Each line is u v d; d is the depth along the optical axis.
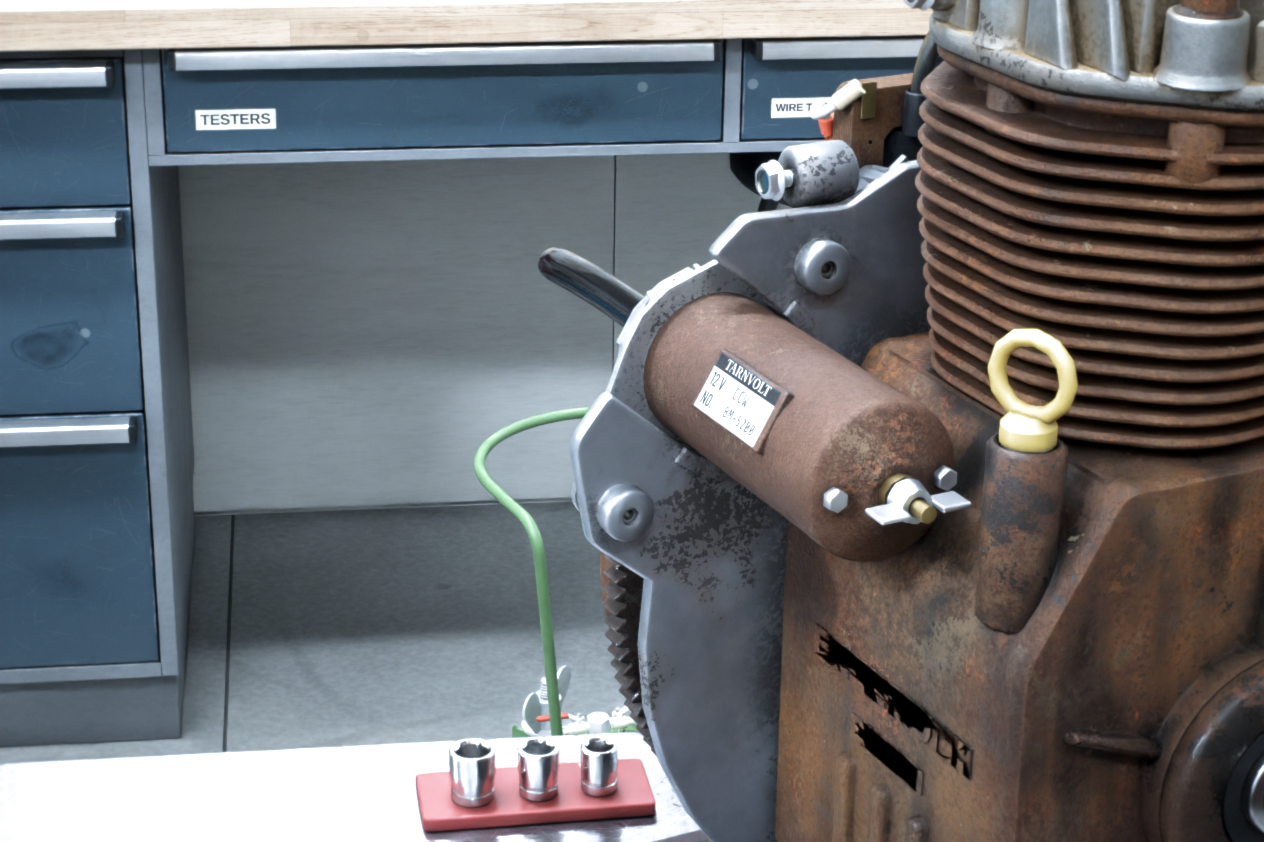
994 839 0.859
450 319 3.619
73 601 2.984
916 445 0.850
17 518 2.937
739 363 0.888
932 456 0.855
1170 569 0.841
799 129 2.881
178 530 3.139
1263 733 0.860
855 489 0.843
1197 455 0.849
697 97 2.852
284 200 3.524
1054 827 0.858
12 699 3.054
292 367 3.616
